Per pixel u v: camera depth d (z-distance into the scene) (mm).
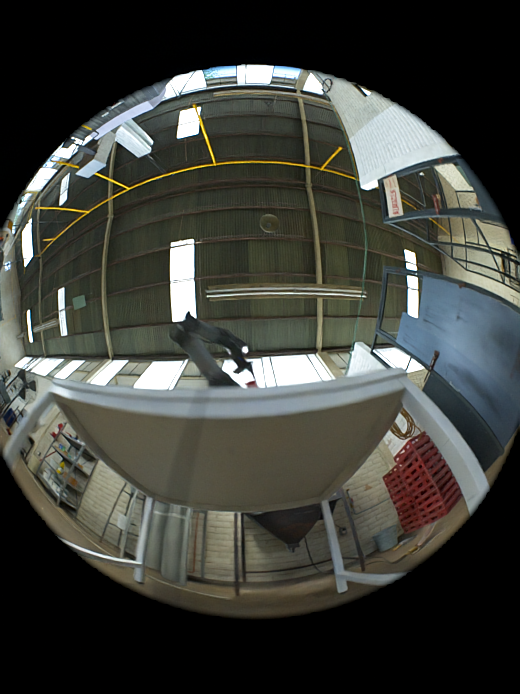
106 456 488
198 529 1003
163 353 4812
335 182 3595
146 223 3856
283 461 457
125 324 4573
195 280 4386
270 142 2777
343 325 4836
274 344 4883
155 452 433
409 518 503
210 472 484
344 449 463
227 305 4592
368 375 354
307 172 3360
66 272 3855
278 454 434
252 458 438
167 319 4604
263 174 3581
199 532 968
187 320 568
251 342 4834
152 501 666
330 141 2493
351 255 4369
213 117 1837
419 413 242
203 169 3316
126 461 499
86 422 393
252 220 4087
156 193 3561
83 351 4666
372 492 1214
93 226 3580
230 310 4625
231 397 331
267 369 4190
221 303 4576
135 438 403
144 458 463
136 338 4673
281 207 3954
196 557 636
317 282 4480
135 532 695
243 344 840
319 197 3908
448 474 463
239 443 400
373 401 307
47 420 1530
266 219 2832
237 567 409
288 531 796
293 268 4442
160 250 4118
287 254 4349
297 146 2834
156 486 624
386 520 752
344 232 4193
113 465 508
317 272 4417
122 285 4287
